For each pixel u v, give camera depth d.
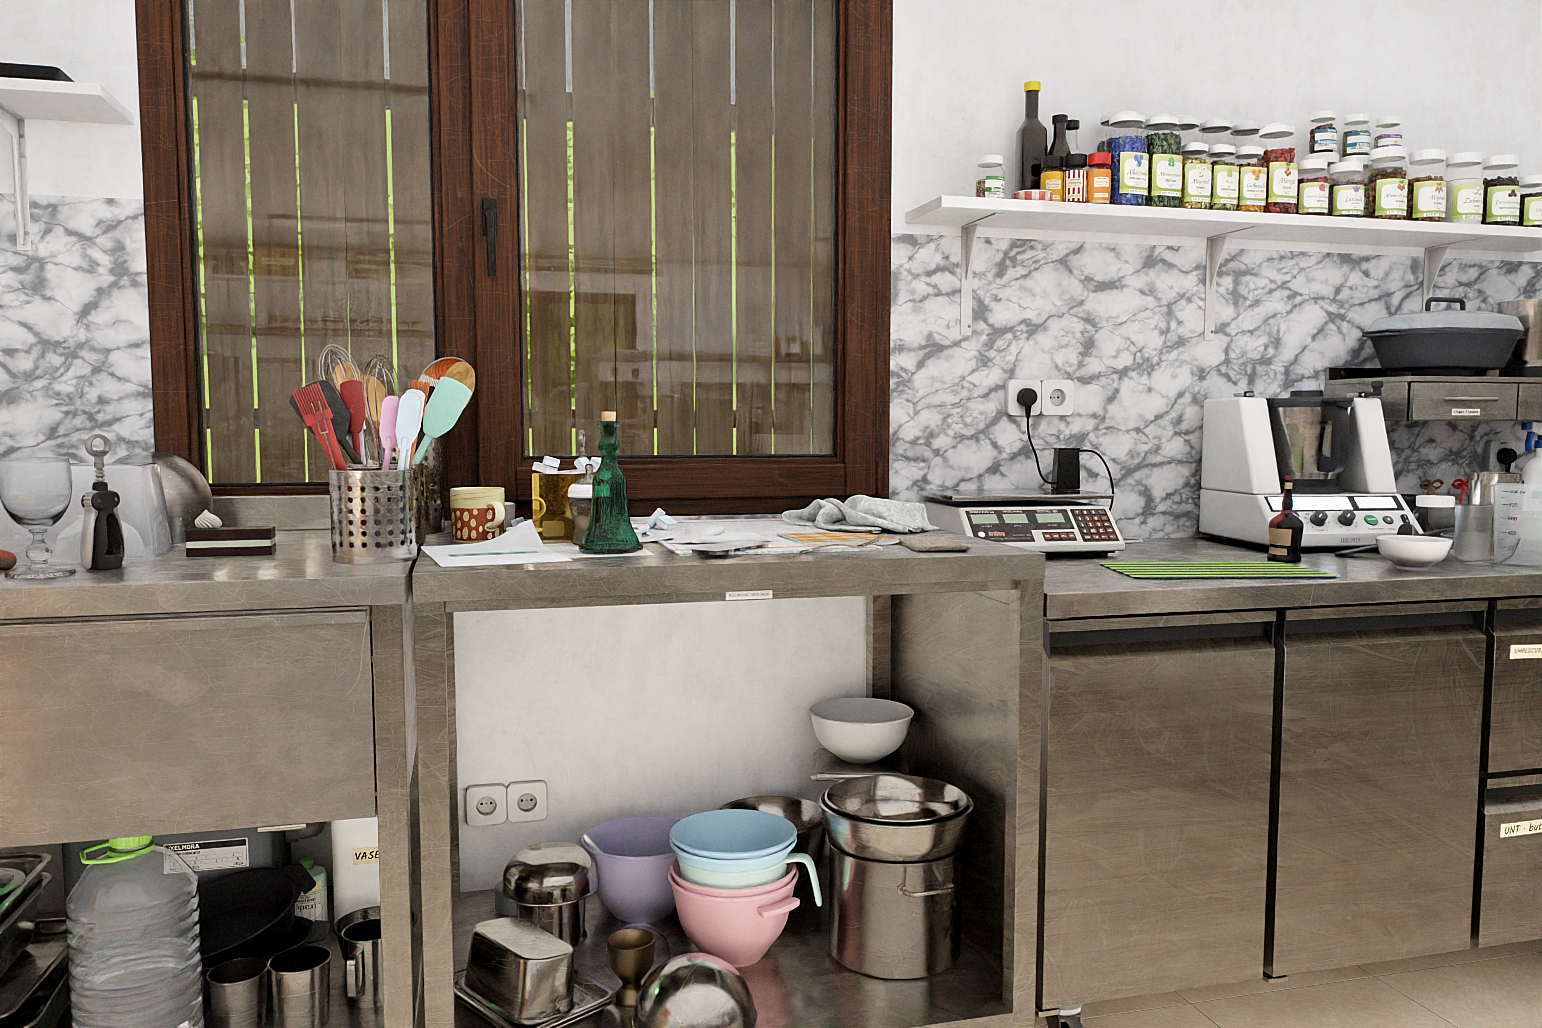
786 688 2.497
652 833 2.348
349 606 1.556
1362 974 2.324
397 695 1.578
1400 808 2.048
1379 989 2.262
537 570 1.611
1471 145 2.835
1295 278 2.736
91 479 2.118
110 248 2.095
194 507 1.968
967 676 2.144
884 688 2.500
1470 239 2.692
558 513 1.999
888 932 1.965
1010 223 2.478
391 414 1.700
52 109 1.985
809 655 2.504
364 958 1.765
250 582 1.507
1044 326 2.580
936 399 2.529
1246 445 2.478
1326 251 2.754
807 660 2.504
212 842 1.947
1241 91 2.660
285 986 1.686
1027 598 1.809
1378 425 2.521
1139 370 2.650
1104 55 2.566
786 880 1.998
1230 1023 2.134
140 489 1.913
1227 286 2.691
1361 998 2.227
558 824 2.394
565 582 1.622
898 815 2.169
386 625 1.567
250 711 1.534
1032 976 1.867
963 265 2.514
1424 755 2.052
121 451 2.127
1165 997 2.230
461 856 2.348
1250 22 2.652
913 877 1.956
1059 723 1.860
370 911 1.980
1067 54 2.543
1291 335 2.746
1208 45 2.629
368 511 1.660
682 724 2.444
